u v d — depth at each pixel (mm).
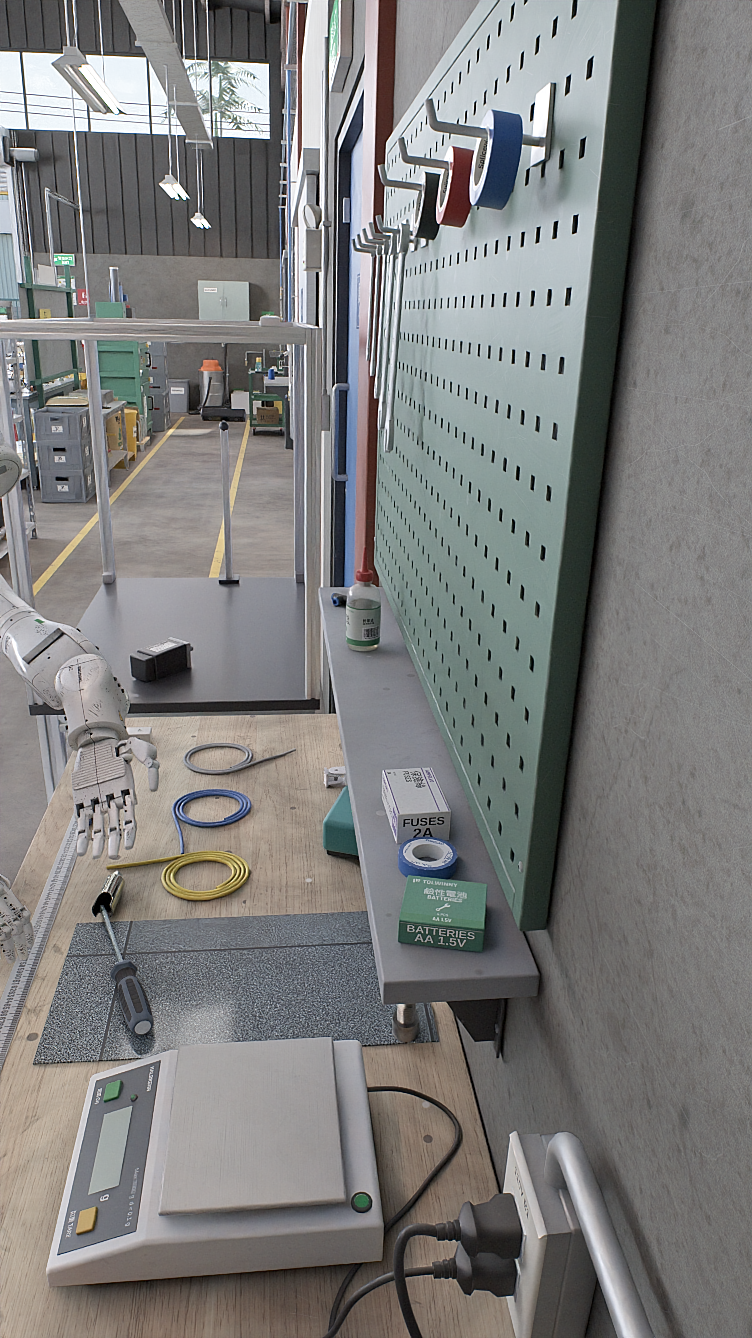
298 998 1006
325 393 3139
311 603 1786
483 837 743
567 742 580
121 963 1010
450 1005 767
